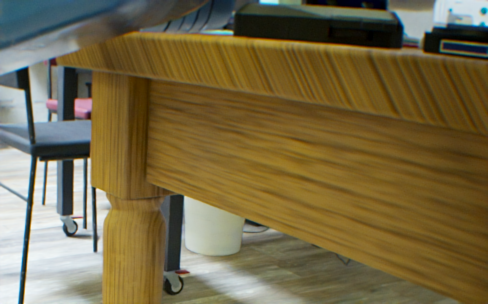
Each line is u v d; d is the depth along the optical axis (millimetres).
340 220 436
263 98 477
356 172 418
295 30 456
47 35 355
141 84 589
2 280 2239
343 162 426
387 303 2179
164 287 2157
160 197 645
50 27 346
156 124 592
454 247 368
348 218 430
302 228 466
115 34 379
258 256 2576
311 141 446
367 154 409
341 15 445
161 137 589
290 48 388
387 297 2230
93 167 653
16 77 1797
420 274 390
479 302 359
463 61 300
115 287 665
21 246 2580
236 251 2592
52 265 2394
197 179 556
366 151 409
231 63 432
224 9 737
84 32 360
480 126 297
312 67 376
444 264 375
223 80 441
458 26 368
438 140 365
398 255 401
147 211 645
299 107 450
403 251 398
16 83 1805
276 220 486
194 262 2481
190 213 2546
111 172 626
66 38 368
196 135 548
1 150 4471
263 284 2297
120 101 595
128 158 606
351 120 415
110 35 379
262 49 406
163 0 331
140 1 322
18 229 2787
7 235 2705
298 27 454
